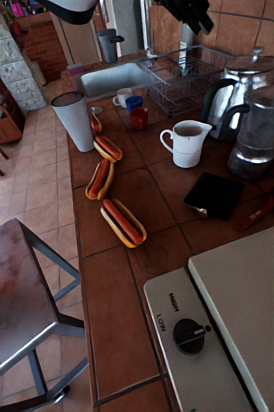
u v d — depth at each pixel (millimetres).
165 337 236
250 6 510
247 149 366
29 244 562
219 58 684
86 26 3674
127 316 281
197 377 209
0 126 2830
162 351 249
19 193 1888
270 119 307
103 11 772
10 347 375
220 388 201
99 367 248
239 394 197
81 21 344
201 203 366
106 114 714
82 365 801
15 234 554
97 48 3886
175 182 440
